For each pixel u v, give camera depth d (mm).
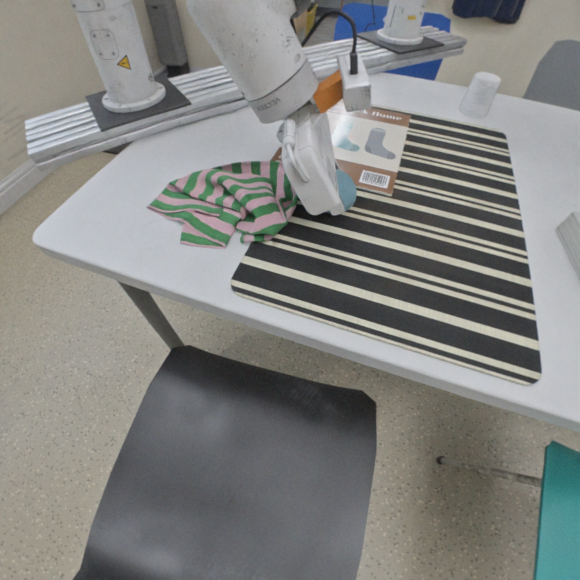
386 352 319
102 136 531
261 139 558
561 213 440
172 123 582
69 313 1208
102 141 541
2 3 1266
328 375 1052
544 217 435
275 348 1113
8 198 1589
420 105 638
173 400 572
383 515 815
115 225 435
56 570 741
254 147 543
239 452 525
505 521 790
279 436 536
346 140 536
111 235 424
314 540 454
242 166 488
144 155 538
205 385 589
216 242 405
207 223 425
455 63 1752
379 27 985
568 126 600
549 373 300
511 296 350
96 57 480
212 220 425
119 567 420
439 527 792
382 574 738
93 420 972
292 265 381
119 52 473
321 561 437
